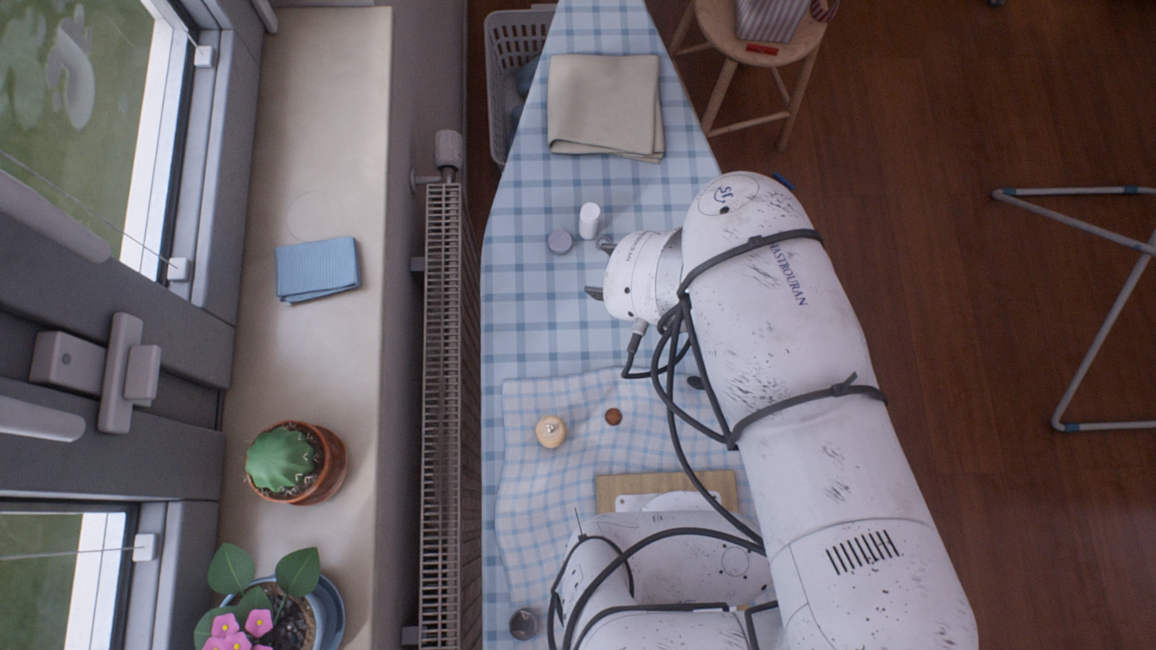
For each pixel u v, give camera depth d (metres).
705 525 0.535
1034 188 1.945
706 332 0.348
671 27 2.048
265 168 0.813
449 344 0.996
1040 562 1.667
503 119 1.903
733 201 0.382
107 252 0.434
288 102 0.838
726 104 1.983
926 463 1.723
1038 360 1.807
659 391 0.402
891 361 1.792
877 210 1.908
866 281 1.850
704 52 2.028
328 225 0.796
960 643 0.260
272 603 0.622
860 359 0.323
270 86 0.843
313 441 0.657
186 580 0.621
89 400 0.497
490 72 1.747
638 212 0.917
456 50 1.785
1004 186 1.943
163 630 0.592
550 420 0.781
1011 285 1.862
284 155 0.819
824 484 0.303
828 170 1.937
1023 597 1.644
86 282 0.497
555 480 0.818
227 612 0.580
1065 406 1.690
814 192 1.916
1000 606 1.637
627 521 0.537
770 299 0.326
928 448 1.733
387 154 0.826
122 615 0.590
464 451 1.044
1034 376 1.794
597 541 0.481
